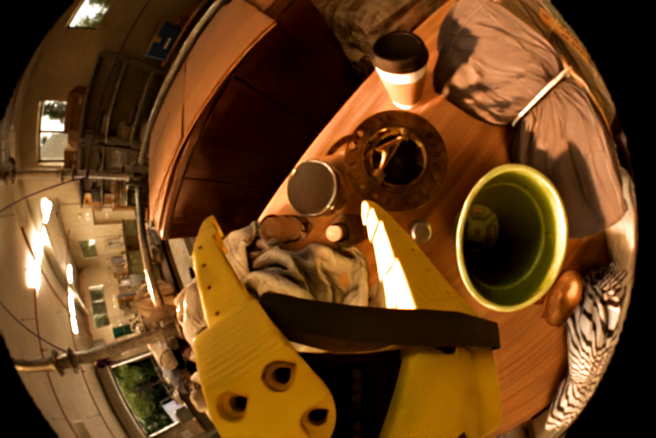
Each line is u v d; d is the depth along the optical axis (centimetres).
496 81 8.6
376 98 22.7
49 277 113.2
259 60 29.8
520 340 12.0
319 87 46.4
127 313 423.1
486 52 7.2
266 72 33.5
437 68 14.3
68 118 63.3
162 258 96.1
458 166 18.0
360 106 24.2
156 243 93.0
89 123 109.9
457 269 18.7
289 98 44.1
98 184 160.6
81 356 19.9
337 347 6.3
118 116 145.6
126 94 133.1
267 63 31.5
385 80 15.4
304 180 24.6
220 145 42.5
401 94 16.7
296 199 25.5
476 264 15.3
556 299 7.3
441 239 19.9
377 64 13.4
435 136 15.3
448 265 19.4
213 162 45.1
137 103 157.4
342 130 26.2
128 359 315.0
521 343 11.8
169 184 42.3
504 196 11.6
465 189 17.8
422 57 10.6
